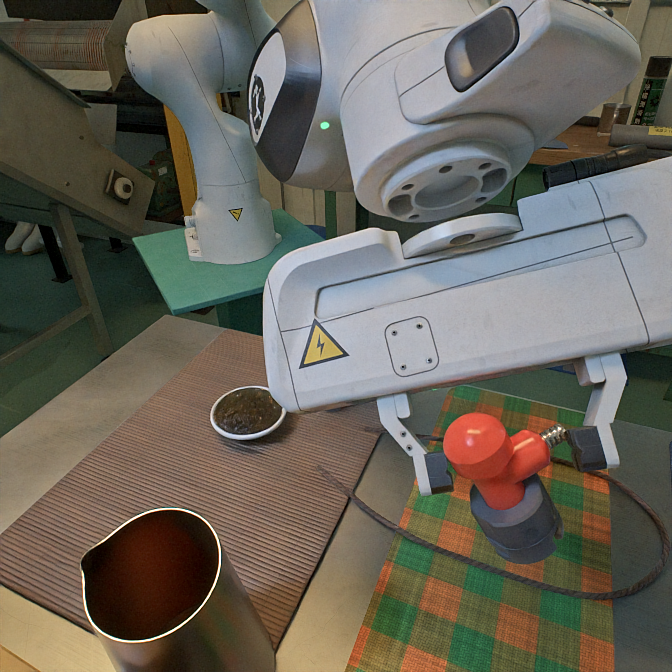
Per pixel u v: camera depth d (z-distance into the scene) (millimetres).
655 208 208
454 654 291
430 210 264
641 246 207
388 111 220
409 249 226
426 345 221
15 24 1941
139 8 1718
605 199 213
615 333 204
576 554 342
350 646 298
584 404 1723
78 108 1611
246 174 871
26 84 1442
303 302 237
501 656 290
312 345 233
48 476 410
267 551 345
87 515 372
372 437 432
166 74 742
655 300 202
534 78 189
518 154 241
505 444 205
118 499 383
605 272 209
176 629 186
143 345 565
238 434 415
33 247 2844
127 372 524
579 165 230
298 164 316
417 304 225
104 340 1906
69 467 417
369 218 2286
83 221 1801
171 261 946
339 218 2347
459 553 344
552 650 292
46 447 437
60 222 1638
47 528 363
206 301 819
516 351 212
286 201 2412
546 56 179
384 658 290
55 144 1563
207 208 895
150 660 191
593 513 369
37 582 329
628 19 1563
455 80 196
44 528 363
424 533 358
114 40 1652
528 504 216
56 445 439
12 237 2879
